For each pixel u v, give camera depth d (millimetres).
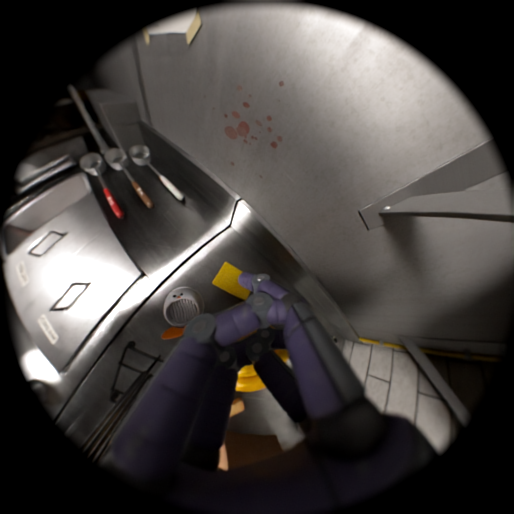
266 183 145
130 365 78
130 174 144
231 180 174
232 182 177
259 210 199
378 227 91
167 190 202
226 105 64
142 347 104
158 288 162
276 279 301
